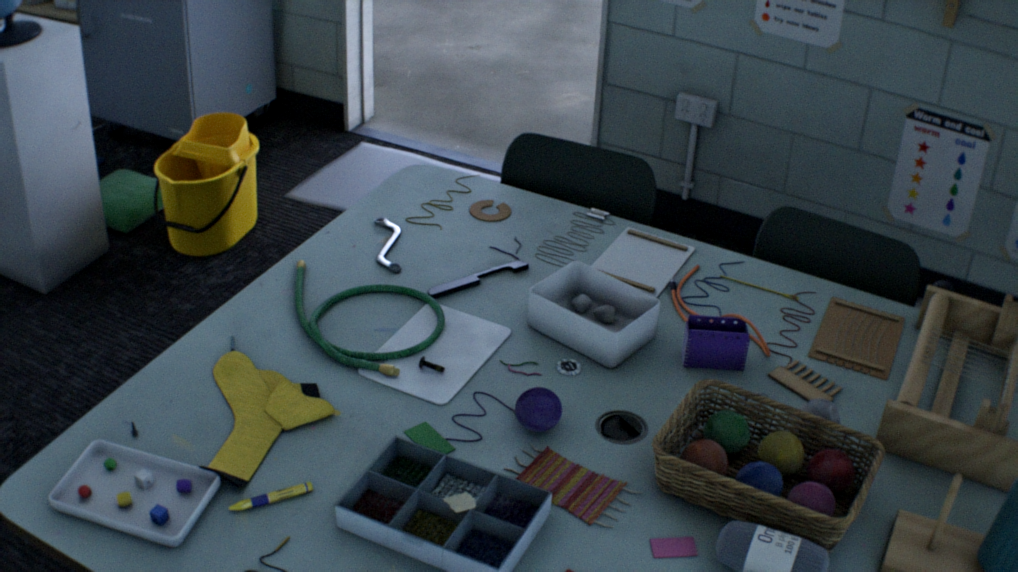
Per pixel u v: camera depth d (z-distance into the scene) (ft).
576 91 14.358
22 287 10.263
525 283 6.570
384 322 6.198
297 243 11.081
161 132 12.182
